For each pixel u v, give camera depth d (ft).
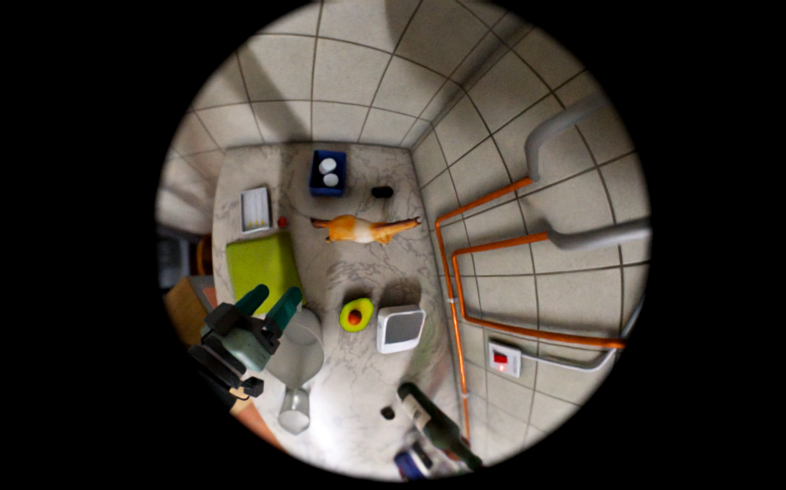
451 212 1.279
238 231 0.888
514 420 0.698
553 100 0.483
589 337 0.409
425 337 1.412
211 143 0.738
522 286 0.844
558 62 0.358
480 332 1.161
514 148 0.781
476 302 1.204
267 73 0.525
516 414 0.703
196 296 0.716
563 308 0.596
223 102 0.521
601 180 0.399
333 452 0.661
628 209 0.305
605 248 0.414
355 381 1.025
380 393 1.075
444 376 1.395
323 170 1.256
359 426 0.879
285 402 0.619
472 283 1.237
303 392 0.791
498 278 1.012
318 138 1.297
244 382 0.323
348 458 0.680
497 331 1.007
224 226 0.831
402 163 1.736
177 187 0.844
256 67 0.452
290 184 1.154
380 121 1.298
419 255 1.578
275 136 1.060
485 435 0.922
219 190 0.834
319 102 0.914
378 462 0.760
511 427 0.697
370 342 1.180
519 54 0.509
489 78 0.756
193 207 1.315
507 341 0.919
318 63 0.610
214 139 0.727
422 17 0.435
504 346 0.899
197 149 0.686
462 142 1.134
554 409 0.462
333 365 0.994
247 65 0.408
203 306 0.740
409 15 0.421
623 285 0.323
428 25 0.485
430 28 0.505
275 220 1.052
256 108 0.718
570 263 0.578
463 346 1.347
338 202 1.325
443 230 1.503
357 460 0.699
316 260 1.150
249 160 0.994
